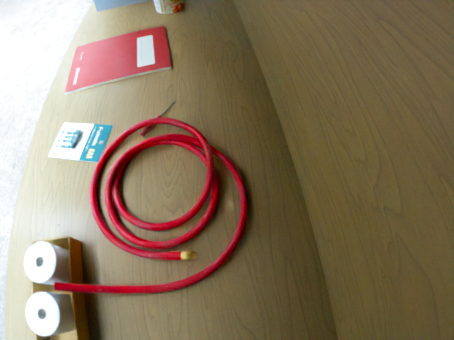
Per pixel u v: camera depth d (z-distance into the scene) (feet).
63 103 1.591
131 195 1.252
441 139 0.402
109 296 0.990
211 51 1.862
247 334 0.930
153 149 1.396
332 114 0.867
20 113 2.584
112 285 1.018
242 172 1.331
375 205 0.663
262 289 1.033
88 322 0.917
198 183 1.295
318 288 1.028
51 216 1.170
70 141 1.380
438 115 0.401
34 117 2.542
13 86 2.869
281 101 1.423
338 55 0.752
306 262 1.093
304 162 1.201
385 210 0.616
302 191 1.269
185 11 2.224
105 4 2.272
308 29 0.922
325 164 0.977
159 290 0.991
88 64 1.777
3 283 1.581
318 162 1.042
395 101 0.530
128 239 1.105
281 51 1.282
